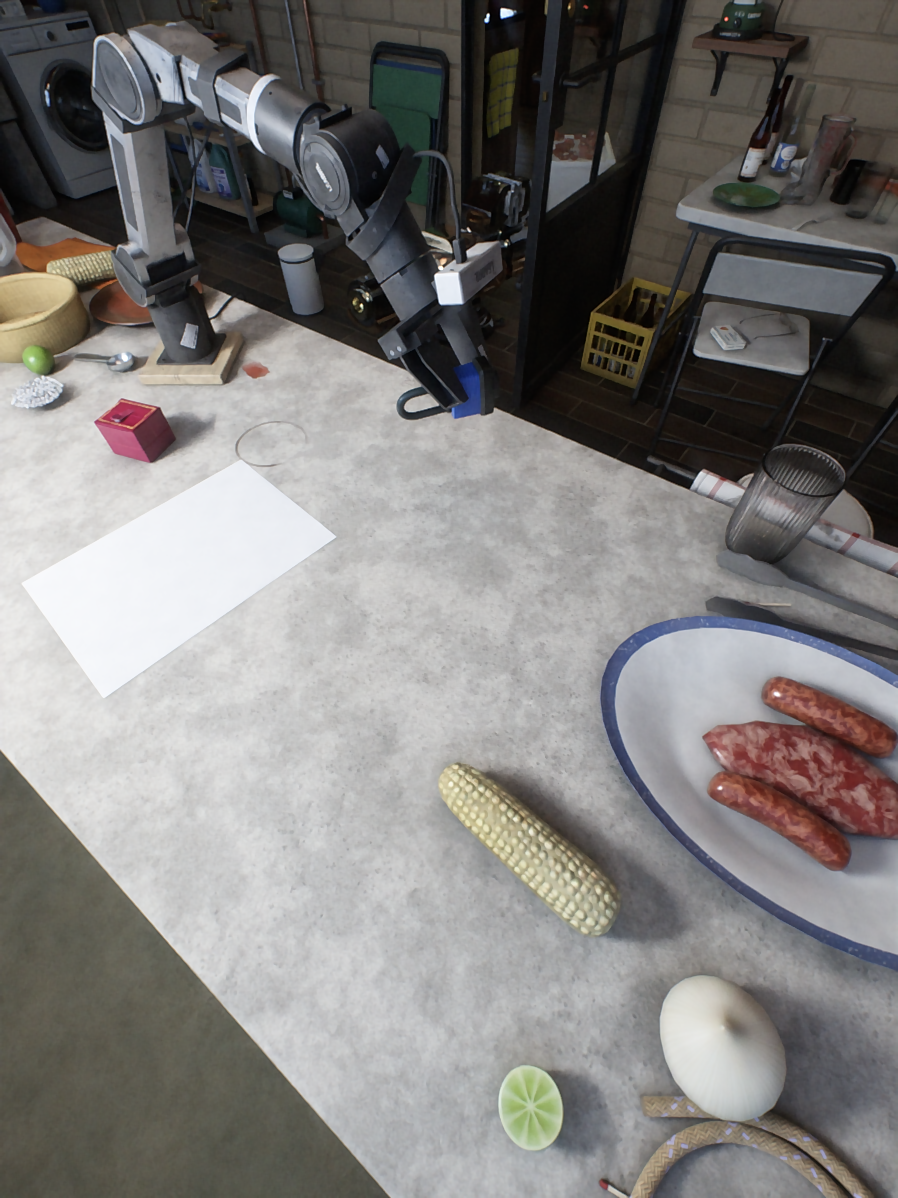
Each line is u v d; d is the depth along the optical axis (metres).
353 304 2.169
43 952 1.169
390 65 2.519
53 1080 1.046
